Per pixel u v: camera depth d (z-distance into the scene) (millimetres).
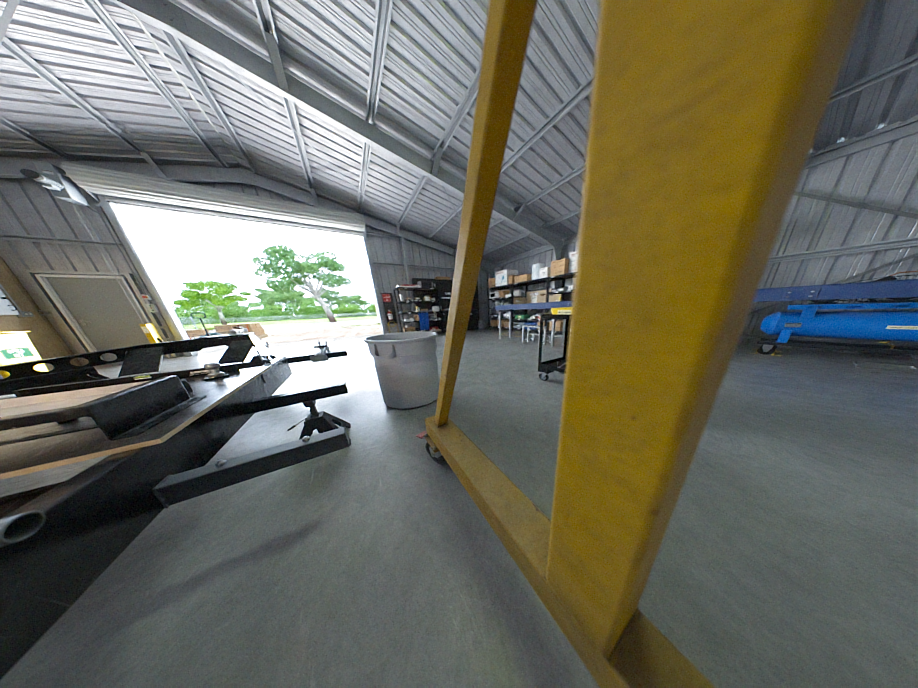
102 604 513
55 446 456
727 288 116
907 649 400
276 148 3340
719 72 102
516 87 259
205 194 3487
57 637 462
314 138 3050
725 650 407
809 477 786
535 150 2798
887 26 1462
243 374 994
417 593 509
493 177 316
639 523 187
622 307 160
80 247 3311
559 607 329
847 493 717
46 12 1810
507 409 1411
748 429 1088
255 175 3973
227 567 579
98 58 2145
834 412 1211
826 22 82
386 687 383
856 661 389
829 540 582
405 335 1780
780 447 949
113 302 3576
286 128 2941
